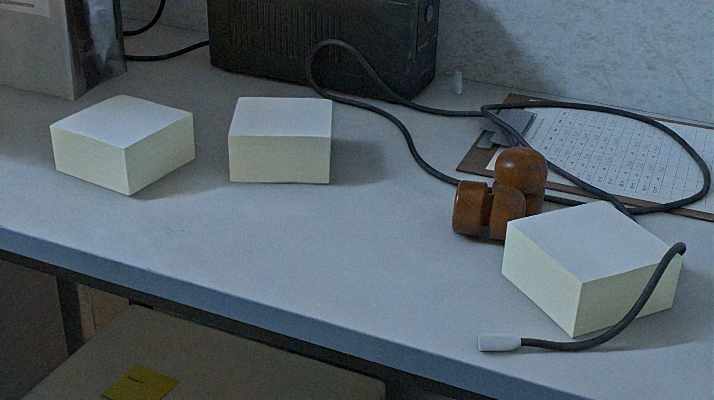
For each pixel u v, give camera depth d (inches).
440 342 28.17
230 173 36.63
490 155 39.23
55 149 36.84
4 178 36.79
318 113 37.86
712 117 43.01
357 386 50.82
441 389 29.74
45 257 33.23
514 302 30.09
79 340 70.17
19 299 61.77
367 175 37.66
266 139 35.92
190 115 37.53
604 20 43.11
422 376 28.27
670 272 29.03
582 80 44.82
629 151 39.78
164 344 53.68
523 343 27.71
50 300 64.78
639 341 28.42
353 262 31.97
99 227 33.66
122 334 54.42
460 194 32.69
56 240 32.82
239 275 31.13
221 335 54.53
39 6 42.50
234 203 35.41
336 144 40.13
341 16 42.98
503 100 44.78
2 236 33.72
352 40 43.30
